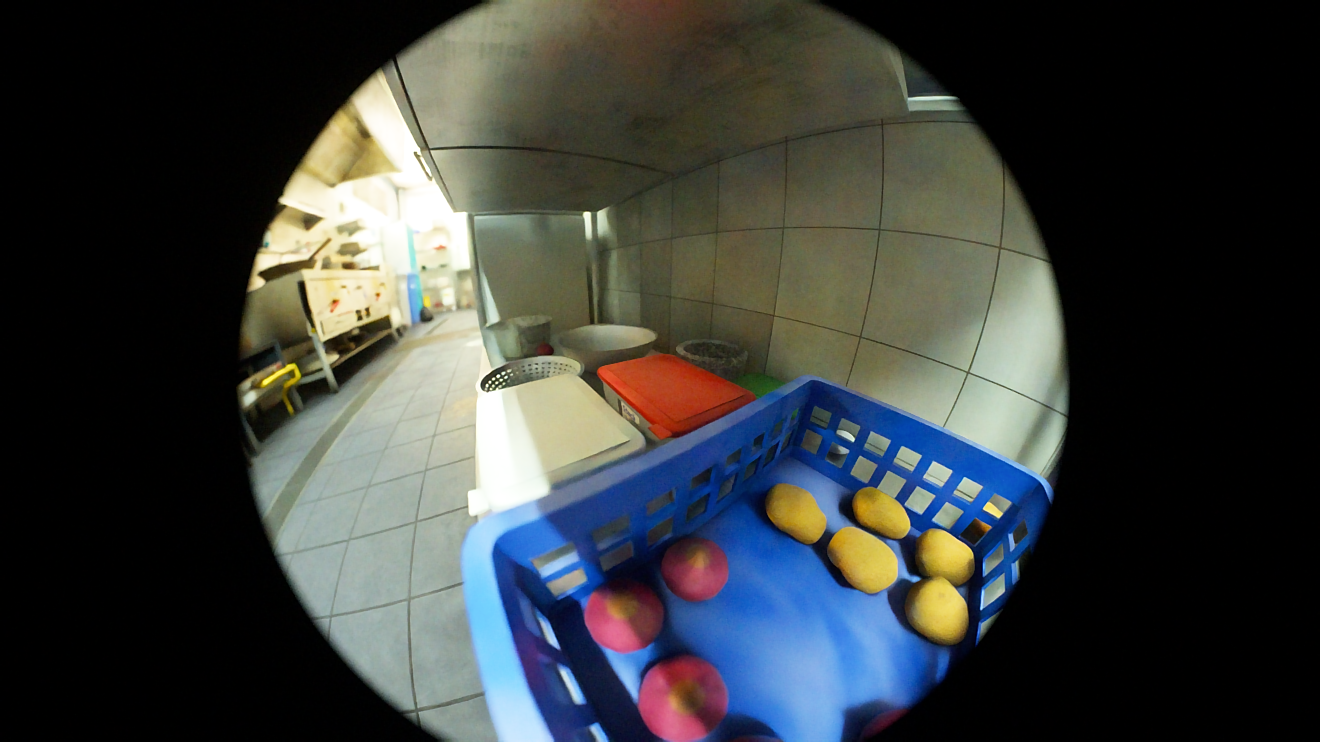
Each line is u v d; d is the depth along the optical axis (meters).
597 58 0.134
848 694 0.091
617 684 0.125
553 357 0.642
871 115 0.151
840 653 0.125
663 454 0.189
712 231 0.614
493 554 0.109
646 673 0.135
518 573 0.137
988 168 0.121
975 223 0.173
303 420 0.653
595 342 0.888
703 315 0.729
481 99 0.157
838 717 0.077
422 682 0.151
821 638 0.143
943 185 0.191
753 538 0.255
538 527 0.134
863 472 0.338
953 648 0.080
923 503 0.256
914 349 0.308
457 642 0.227
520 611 0.103
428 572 0.318
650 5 0.077
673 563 0.199
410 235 3.061
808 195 0.384
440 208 3.772
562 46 0.112
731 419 0.234
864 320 0.374
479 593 0.085
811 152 0.342
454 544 0.387
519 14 0.068
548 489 0.209
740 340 0.637
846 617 0.154
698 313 0.744
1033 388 0.146
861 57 0.082
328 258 1.307
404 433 0.699
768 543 0.247
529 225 0.985
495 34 0.080
